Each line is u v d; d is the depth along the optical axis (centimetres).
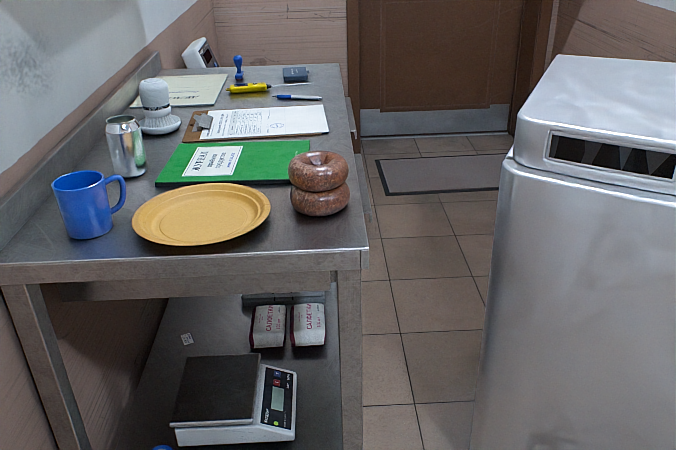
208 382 145.8
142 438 143.8
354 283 97.3
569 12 303.5
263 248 93.5
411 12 340.3
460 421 171.8
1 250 95.1
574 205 105.0
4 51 102.4
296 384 155.5
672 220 97.6
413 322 212.2
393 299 224.7
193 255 92.3
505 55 354.1
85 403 129.7
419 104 366.4
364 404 178.5
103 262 92.2
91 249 94.6
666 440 116.4
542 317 118.4
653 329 107.4
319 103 159.1
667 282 102.5
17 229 100.4
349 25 316.3
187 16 248.0
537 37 323.6
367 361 195.0
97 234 97.7
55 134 120.6
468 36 348.0
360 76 356.7
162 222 101.7
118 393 149.9
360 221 100.5
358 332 102.2
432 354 197.2
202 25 279.5
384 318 214.7
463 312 216.6
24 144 107.9
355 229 98.1
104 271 93.0
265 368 154.5
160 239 92.9
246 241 95.6
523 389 128.6
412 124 372.3
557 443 129.7
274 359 167.4
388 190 307.6
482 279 234.8
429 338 204.3
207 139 136.3
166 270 93.3
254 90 169.6
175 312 187.8
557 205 106.8
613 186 102.8
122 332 154.6
